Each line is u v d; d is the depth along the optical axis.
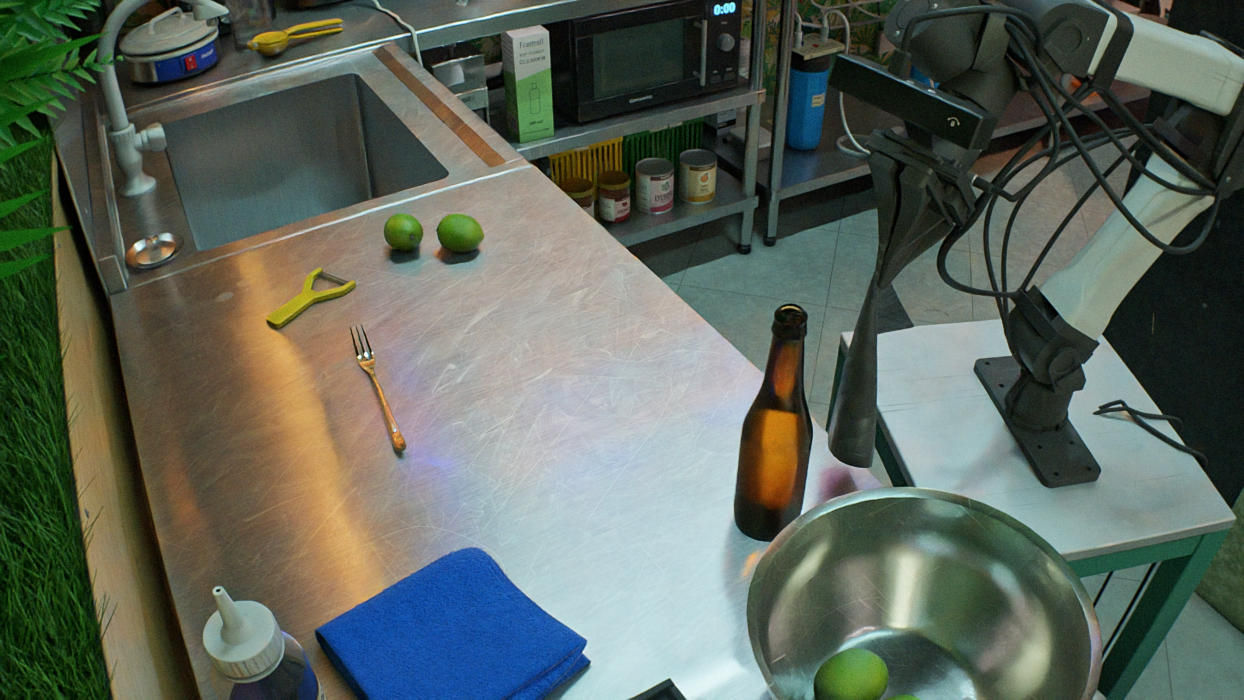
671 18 2.207
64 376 0.666
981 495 0.917
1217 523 0.878
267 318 1.074
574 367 1.016
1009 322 0.930
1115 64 0.696
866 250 2.783
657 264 2.718
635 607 0.776
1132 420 0.999
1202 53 0.716
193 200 1.680
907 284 2.647
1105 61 0.693
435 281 1.143
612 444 0.926
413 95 1.612
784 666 0.687
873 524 0.738
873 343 0.791
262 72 1.713
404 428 0.942
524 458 0.910
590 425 0.946
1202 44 0.725
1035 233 2.880
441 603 0.750
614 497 0.872
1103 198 3.079
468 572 0.769
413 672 0.699
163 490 0.869
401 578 0.796
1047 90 0.650
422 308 1.100
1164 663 1.654
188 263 1.186
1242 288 1.514
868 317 0.783
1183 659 1.658
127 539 0.778
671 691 0.701
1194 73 0.727
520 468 0.900
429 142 1.462
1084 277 0.870
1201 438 1.694
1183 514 0.888
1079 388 0.923
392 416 0.944
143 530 0.898
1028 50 0.662
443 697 0.682
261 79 1.706
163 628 0.786
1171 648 1.680
